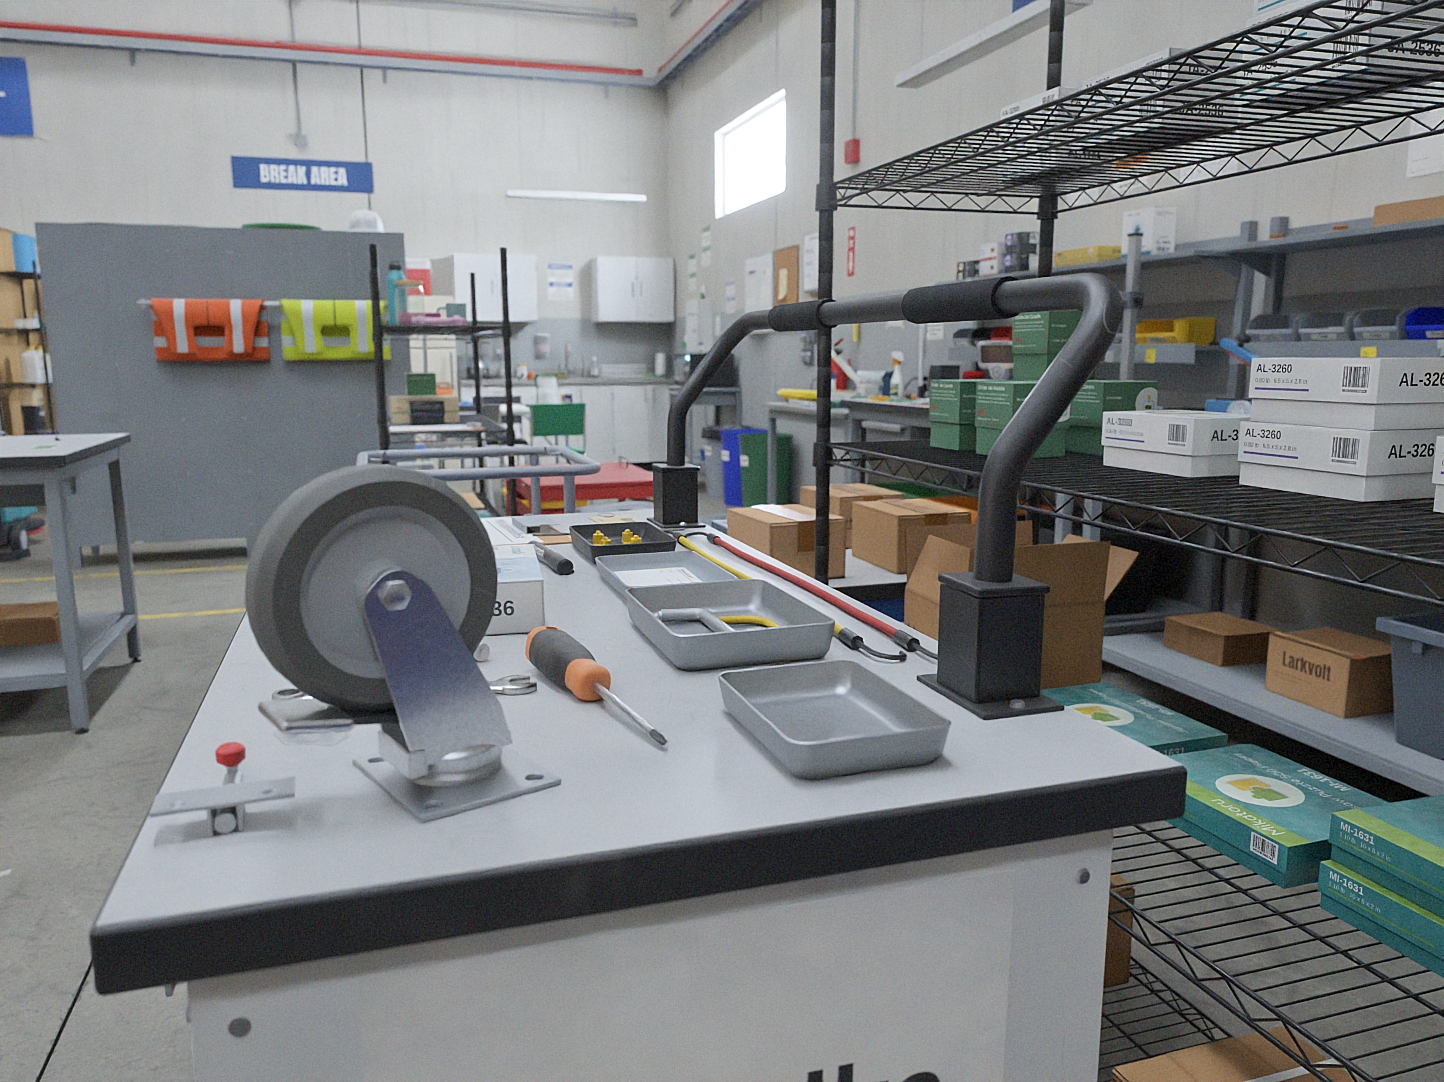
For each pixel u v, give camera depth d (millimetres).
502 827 524
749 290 8487
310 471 6113
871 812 541
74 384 5677
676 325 10602
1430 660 2461
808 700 701
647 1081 550
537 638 767
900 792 563
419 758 552
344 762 609
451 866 484
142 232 5657
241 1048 483
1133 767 596
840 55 6685
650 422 10363
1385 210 2960
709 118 9232
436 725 557
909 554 1865
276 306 5915
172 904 452
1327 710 2800
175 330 5655
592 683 706
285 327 5890
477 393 4782
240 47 9151
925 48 5690
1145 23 4106
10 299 8227
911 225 5948
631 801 554
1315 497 1115
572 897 495
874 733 640
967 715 683
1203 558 3980
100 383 5714
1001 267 4828
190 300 5684
